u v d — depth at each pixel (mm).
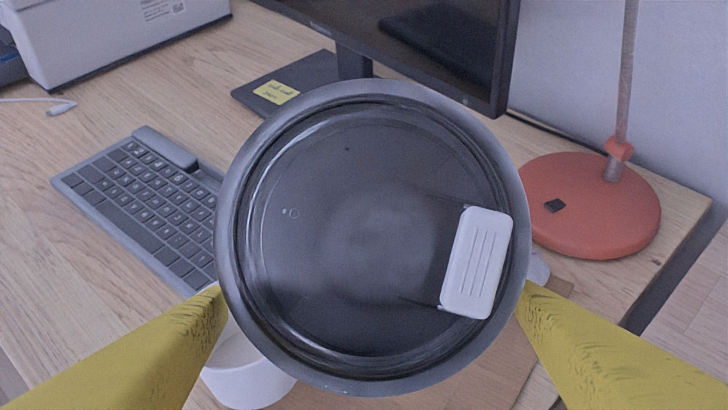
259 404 450
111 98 795
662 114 630
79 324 523
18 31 748
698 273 547
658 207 587
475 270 147
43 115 770
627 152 579
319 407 455
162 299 542
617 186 603
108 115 765
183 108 772
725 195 625
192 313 148
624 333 129
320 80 786
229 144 712
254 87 778
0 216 629
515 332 500
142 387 110
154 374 116
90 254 585
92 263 576
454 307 146
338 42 684
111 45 831
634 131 663
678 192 629
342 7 646
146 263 560
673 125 627
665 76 607
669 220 599
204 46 894
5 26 782
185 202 614
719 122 591
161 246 569
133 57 863
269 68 841
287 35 913
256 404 449
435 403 455
